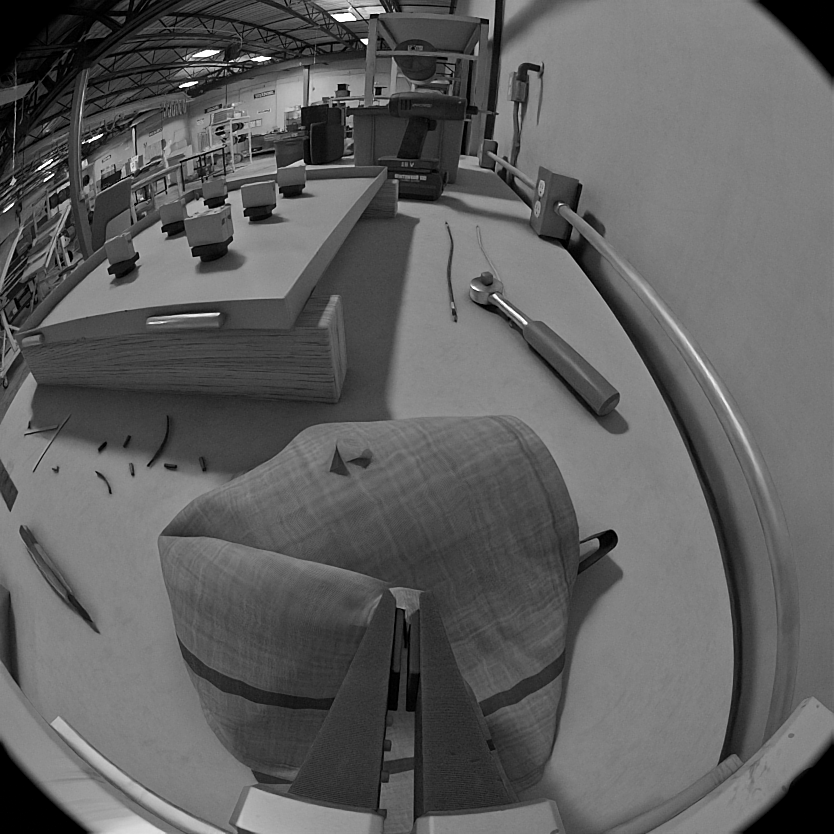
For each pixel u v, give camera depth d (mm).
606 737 93
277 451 206
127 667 96
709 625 126
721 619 126
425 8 3132
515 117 772
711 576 149
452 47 1392
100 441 195
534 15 416
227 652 87
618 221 391
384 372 258
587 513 187
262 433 214
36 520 133
